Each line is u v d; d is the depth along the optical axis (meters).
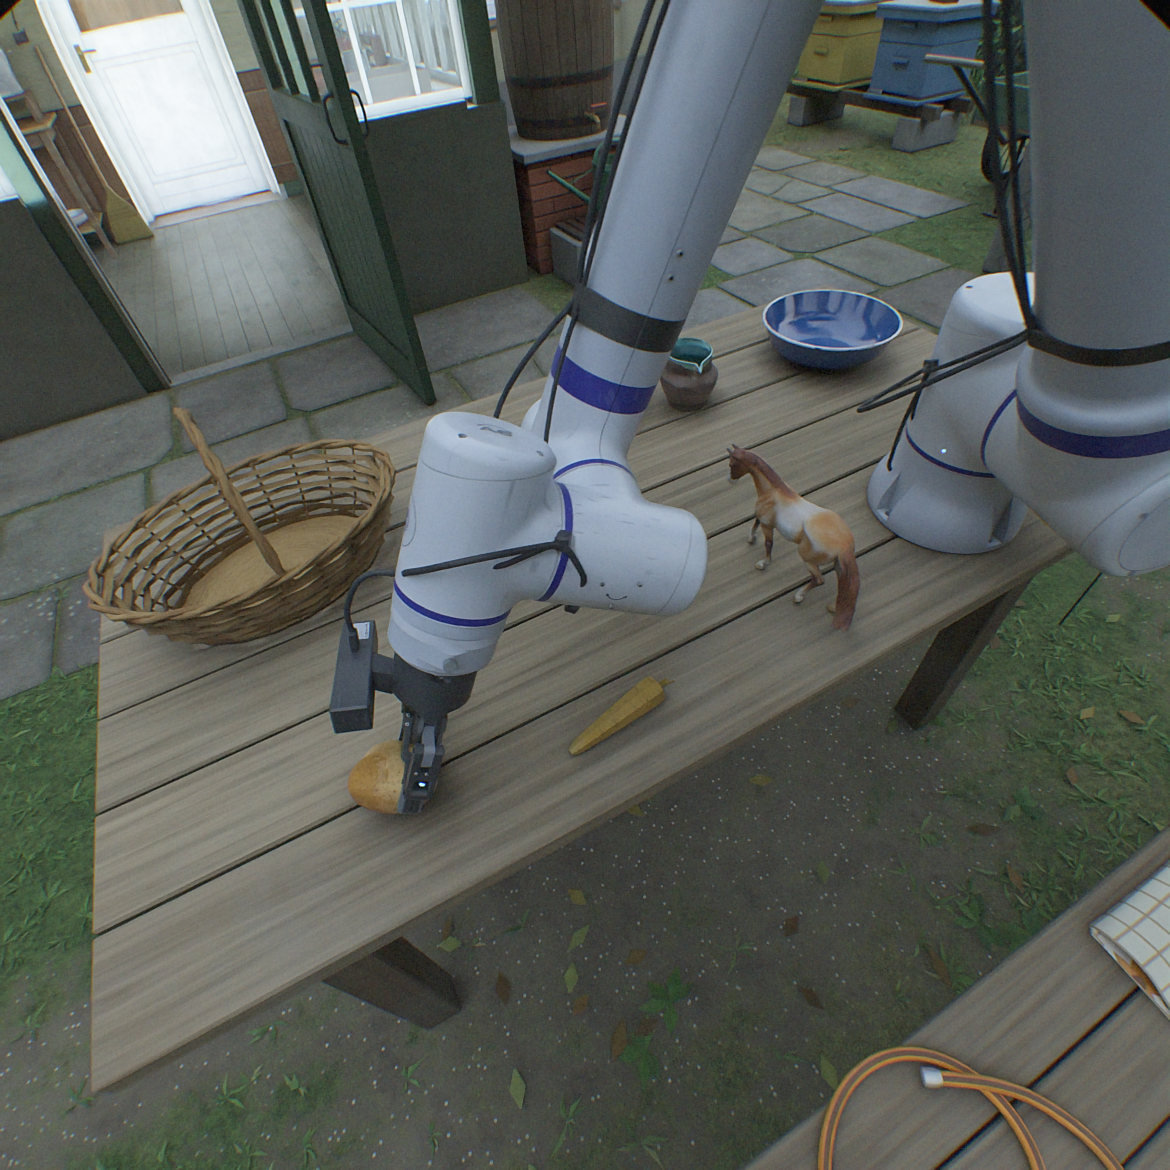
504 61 2.936
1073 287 0.413
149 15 4.178
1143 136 0.319
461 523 0.430
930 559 0.781
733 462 0.723
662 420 1.033
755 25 0.362
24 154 2.145
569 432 0.557
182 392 2.818
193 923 0.557
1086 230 0.377
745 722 0.649
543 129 3.041
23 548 2.142
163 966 0.535
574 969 1.153
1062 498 0.562
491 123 2.780
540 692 0.695
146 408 2.744
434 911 0.563
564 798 0.610
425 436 0.431
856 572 0.646
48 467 2.485
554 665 0.718
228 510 0.868
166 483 2.335
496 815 0.604
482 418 0.467
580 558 0.473
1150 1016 0.689
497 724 0.672
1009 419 0.608
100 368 2.678
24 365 2.542
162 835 0.616
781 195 3.983
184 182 4.816
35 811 1.462
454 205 2.931
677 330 0.510
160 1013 0.511
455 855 0.581
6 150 2.124
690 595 0.525
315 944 0.538
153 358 2.767
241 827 0.615
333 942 0.538
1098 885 0.786
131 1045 0.496
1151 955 0.702
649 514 0.508
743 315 1.268
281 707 0.708
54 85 3.870
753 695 0.670
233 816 0.624
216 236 4.384
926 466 0.749
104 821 0.631
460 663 0.491
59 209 2.288
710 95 0.386
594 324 0.495
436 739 0.559
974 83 4.710
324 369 2.844
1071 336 0.443
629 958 1.160
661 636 0.733
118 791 0.652
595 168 3.003
